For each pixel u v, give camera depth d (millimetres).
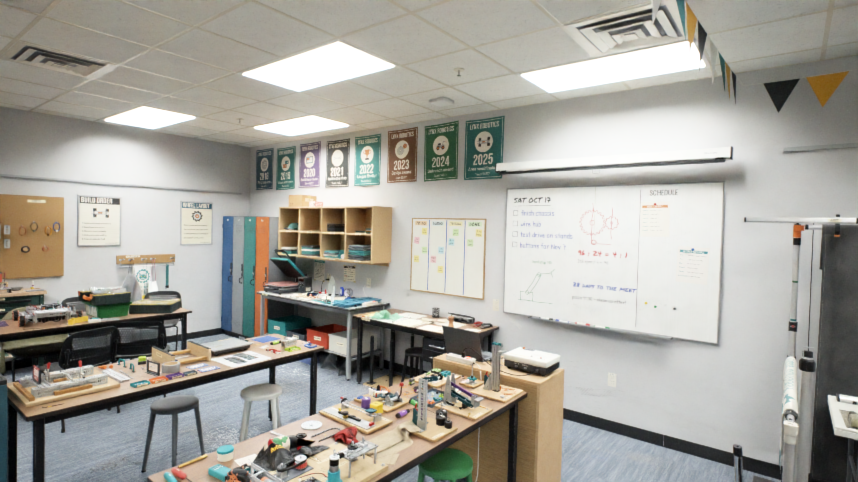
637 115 3857
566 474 3283
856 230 2841
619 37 2779
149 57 3423
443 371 3086
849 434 2373
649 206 3790
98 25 2879
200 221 6810
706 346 3559
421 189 5267
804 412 1600
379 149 5660
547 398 2874
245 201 7363
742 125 3413
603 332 4033
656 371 3775
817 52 3006
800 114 3209
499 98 4256
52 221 5437
